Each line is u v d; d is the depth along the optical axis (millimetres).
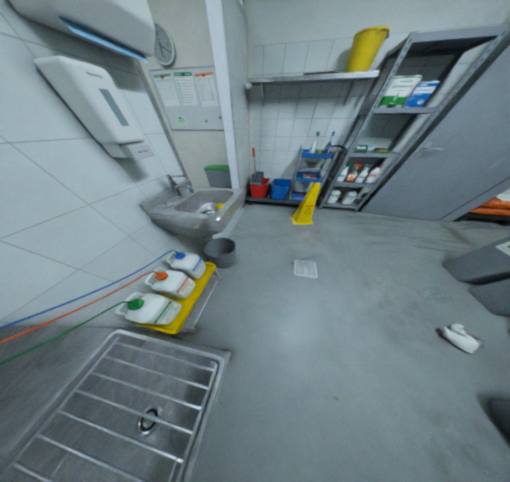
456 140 1269
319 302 1045
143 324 682
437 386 709
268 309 1006
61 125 360
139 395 590
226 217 652
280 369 759
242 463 548
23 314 364
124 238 571
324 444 581
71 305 453
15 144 306
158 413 553
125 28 358
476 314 978
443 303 1038
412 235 1675
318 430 607
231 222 1902
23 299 359
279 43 1229
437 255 1419
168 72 1503
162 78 1550
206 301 988
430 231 1738
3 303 332
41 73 318
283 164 2072
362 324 930
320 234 1692
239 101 1345
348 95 1371
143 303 553
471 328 911
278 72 1364
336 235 1677
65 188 389
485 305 1011
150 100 557
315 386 710
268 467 542
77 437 509
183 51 1369
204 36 1274
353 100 1421
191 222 629
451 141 1282
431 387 706
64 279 425
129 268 619
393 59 1187
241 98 1375
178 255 734
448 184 1543
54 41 326
